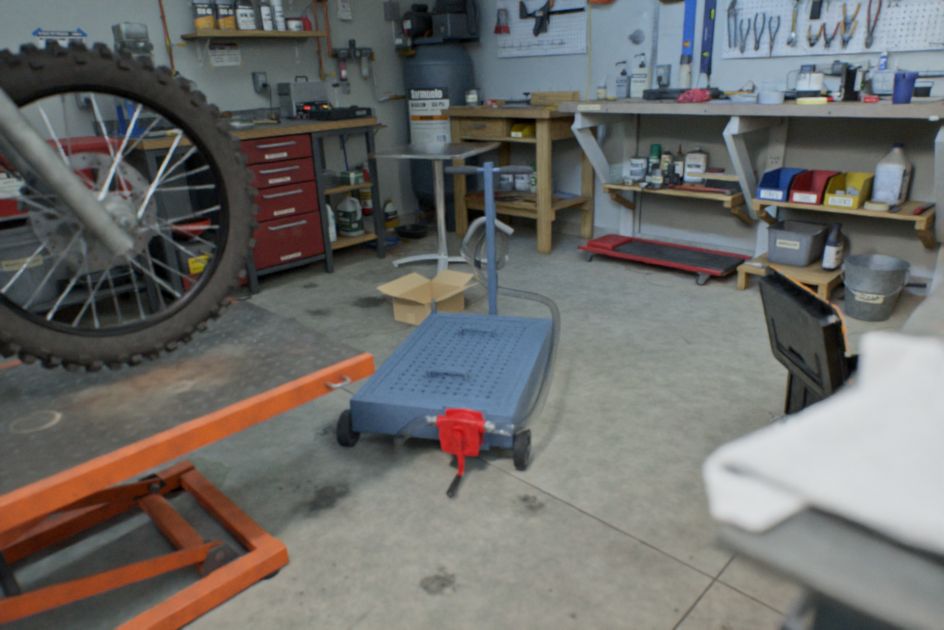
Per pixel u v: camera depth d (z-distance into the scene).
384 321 3.213
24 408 1.414
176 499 1.914
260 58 4.068
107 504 1.810
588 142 3.843
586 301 3.365
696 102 3.266
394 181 5.038
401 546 1.686
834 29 3.184
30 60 1.238
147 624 1.398
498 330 2.572
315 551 1.681
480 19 4.728
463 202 4.635
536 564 1.605
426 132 4.681
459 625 1.439
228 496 1.918
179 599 1.461
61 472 1.175
